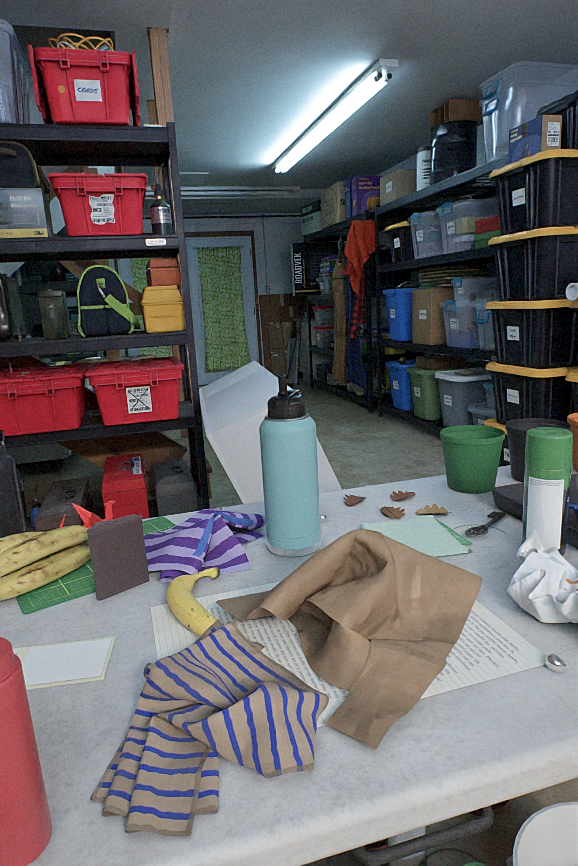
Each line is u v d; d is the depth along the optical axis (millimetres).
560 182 2785
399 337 5015
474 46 3160
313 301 8489
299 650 674
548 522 847
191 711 550
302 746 506
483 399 4219
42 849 438
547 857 1011
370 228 5228
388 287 5645
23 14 2560
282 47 3039
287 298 8363
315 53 3136
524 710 560
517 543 926
